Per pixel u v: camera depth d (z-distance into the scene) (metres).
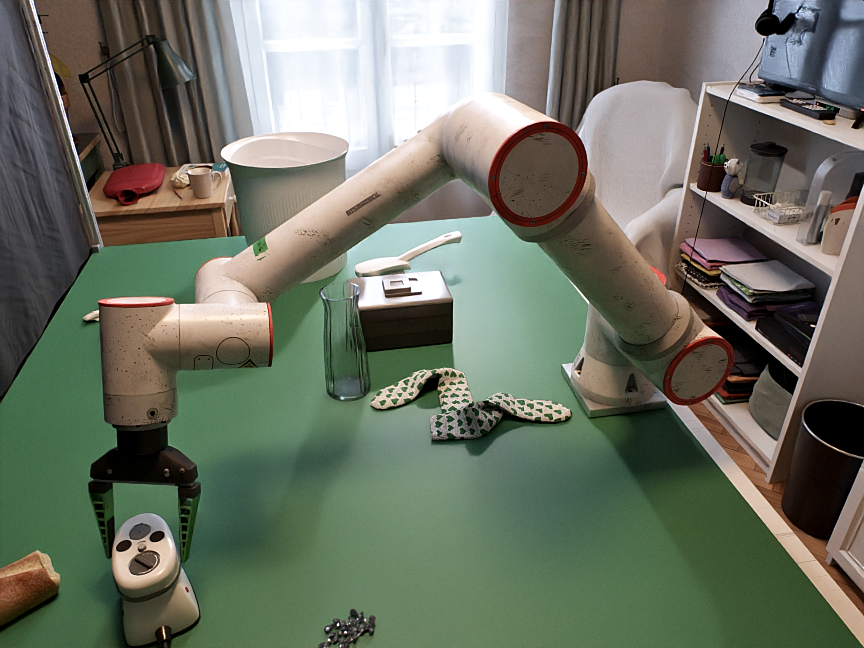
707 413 2.345
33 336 1.338
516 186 0.706
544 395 1.183
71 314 1.447
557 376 1.233
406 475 1.011
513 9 2.748
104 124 2.651
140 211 2.192
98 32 2.489
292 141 1.639
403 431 1.100
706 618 0.798
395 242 1.770
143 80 2.533
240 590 0.836
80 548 0.895
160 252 1.725
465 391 1.180
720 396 2.287
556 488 0.985
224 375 1.243
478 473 1.014
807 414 1.870
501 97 0.780
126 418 0.731
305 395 1.188
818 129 1.696
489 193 0.703
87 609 0.814
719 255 2.276
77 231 1.650
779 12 1.930
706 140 2.236
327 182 1.471
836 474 1.731
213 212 2.259
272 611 0.810
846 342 1.803
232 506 0.959
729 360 0.954
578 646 0.768
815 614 0.801
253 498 0.972
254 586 0.841
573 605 0.814
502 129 0.697
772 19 1.911
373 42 2.710
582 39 2.737
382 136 2.851
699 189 2.253
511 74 2.880
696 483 0.992
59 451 1.064
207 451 1.061
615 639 0.775
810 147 2.090
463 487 0.988
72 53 2.506
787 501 1.912
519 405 1.143
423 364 1.270
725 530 0.914
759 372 2.217
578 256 0.802
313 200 1.466
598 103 2.742
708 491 0.978
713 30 2.574
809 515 1.843
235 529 0.922
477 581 0.845
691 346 0.914
